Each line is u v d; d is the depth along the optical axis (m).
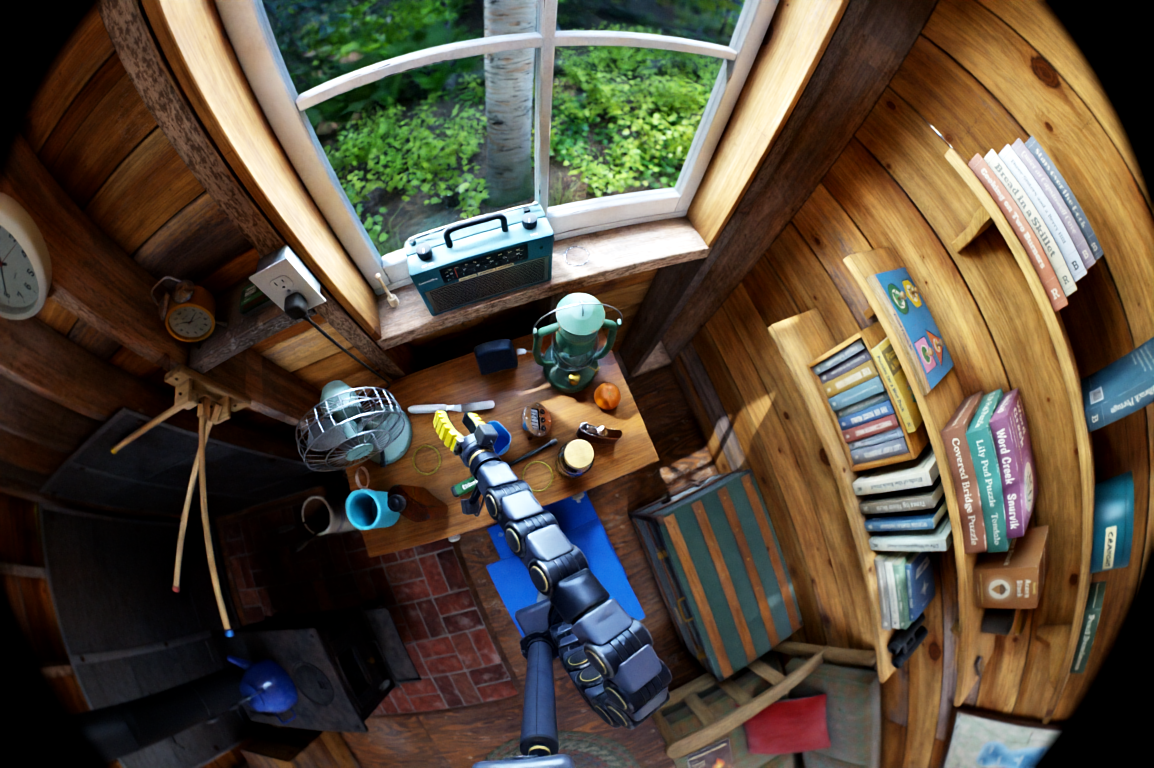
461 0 3.699
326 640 0.772
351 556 1.367
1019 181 0.124
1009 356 0.286
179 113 0.110
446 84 2.694
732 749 0.801
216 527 1.267
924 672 0.409
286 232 0.331
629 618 0.290
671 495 1.501
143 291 0.280
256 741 0.547
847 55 0.355
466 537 1.472
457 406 0.810
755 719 0.789
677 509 1.173
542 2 0.268
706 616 1.029
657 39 0.353
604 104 2.532
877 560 0.560
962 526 0.315
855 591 0.796
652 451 0.813
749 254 0.993
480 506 0.470
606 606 0.296
